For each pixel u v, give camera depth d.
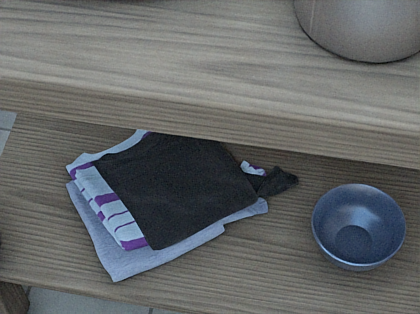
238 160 1.132
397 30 0.590
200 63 0.626
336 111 0.598
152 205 1.047
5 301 1.097
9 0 0.671
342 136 0.606
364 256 1.032
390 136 0.596
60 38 0.644
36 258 1.040
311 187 1.104
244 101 0.604
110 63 0.627
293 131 0.612
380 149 0.611
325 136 0.610
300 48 0.636
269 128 0.614
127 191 1.066
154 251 1.029
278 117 0.601
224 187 1.066
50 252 1.045
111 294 1.010
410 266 1.031
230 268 1.031
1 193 1.100
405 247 1.047
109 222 1.037
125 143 1.148
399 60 0.628
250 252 1.045
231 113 0.608
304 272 1.027
